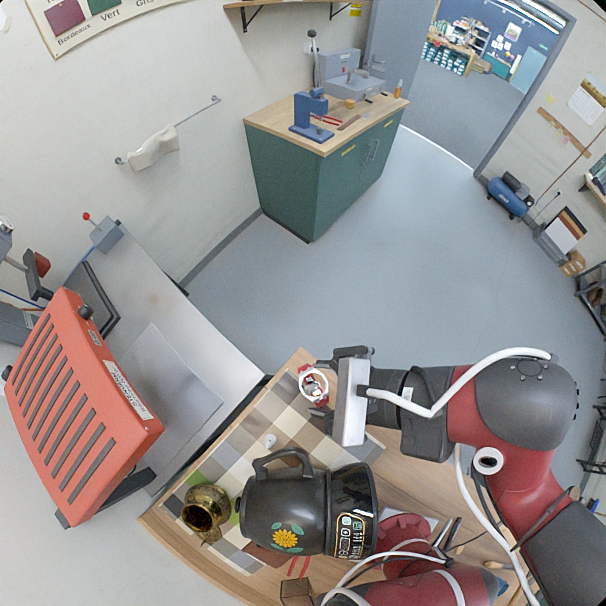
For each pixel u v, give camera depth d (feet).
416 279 5.391
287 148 3.333
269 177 4.352
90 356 0.965
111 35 0.912
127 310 2.278
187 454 1.833
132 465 0.916
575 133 2.638
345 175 4.180
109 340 2.167
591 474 2.783
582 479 3.027
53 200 1.740
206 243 5.003
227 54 2.108
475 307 5.162
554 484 0.368
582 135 2.473
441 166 6.850
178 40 1.500
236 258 5.561
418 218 5.993
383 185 6.370
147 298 2.322
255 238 5.735
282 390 1.855
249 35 2.018
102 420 0.864
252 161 4.242
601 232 3.632
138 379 2.009
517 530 0.344
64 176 1.696
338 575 1.267
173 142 2.480
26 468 0.738
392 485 1.580
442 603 0.369
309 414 1.793
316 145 2.987
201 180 3.676
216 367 2.105
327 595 0.501
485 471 0.498
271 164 3.953
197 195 3.851
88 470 0.756
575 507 0.228
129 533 1.069
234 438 1.724
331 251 5.611
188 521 1.160
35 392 0.862
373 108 3.461
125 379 1.080
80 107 1.308
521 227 6.126
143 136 2.254
